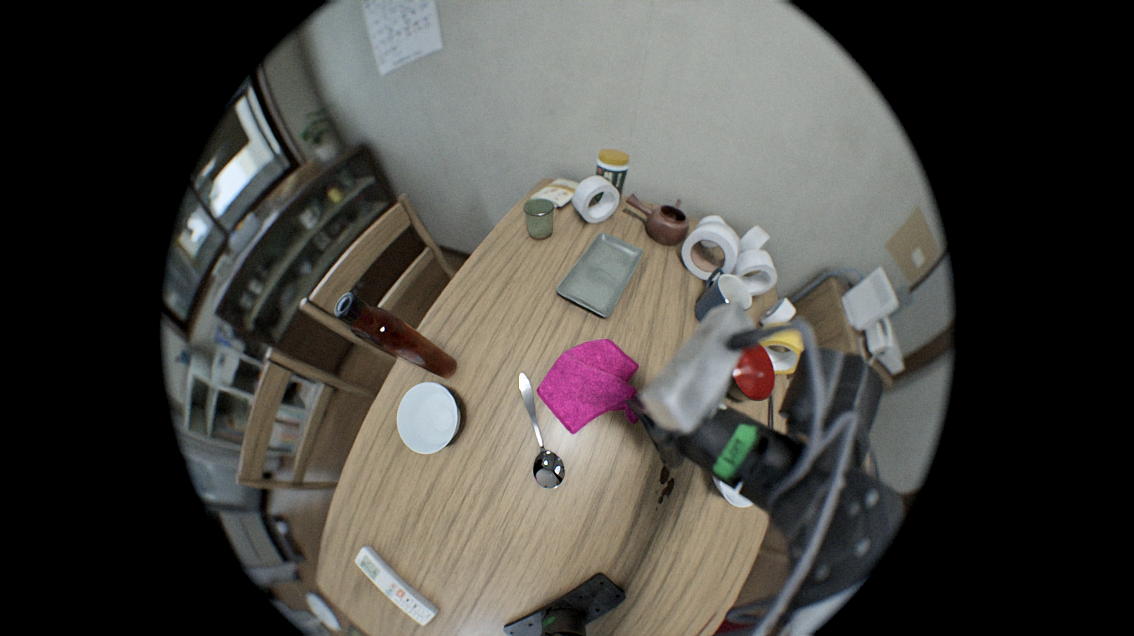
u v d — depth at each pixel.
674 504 0.253
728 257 0.359
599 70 0.337
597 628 0.155
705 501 0.250
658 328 0.389
